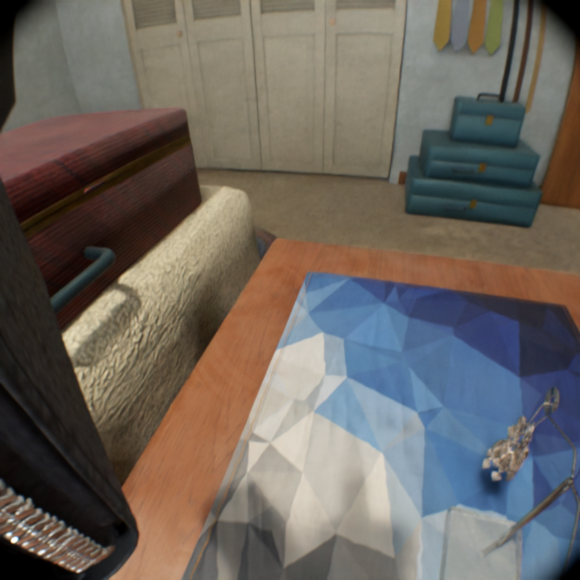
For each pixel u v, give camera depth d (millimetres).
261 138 2345
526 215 1668
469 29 1556
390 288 434
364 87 1980
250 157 2457
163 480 253
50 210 292
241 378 330
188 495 244
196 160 2580
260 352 356
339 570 202
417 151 2084
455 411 290
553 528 206
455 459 256
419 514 226
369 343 359
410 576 196
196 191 539
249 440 278
